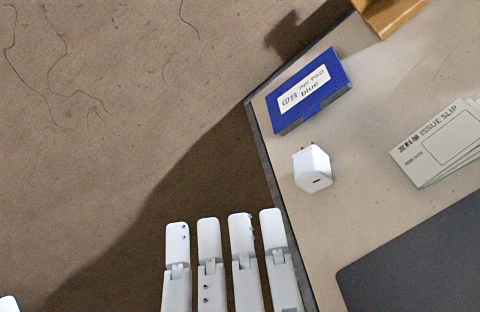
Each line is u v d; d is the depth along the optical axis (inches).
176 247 10.17
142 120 24.40
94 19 20.06
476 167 13.12
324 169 16.40
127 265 33.54
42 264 31.78
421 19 17.63
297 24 21.86
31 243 30.01
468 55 15.23
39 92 22.17
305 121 19.55
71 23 20.01
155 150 26.05
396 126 15.92
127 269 33.89
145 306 38.09
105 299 36.30
